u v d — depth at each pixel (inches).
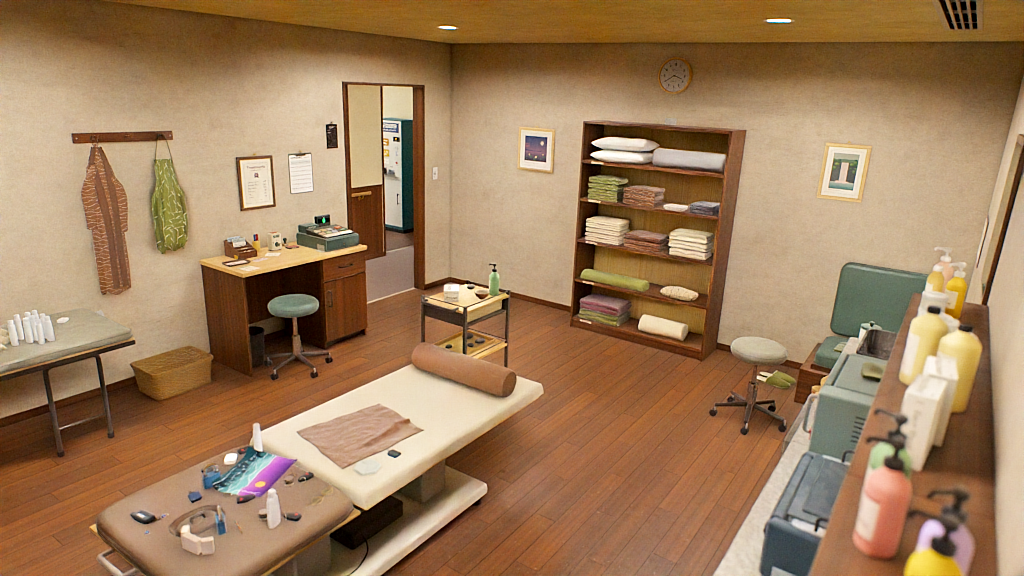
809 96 184.68
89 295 161.73
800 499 66.33
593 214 228.54
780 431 164.74
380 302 249.36
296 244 205.35
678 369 199.75
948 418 60.64
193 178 177.61
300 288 203.21
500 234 258.29
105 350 142.36
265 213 198.30
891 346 125.75
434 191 259.90
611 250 231.13
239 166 187.44
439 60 247.40
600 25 160.38
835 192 185.96
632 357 207.38
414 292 263.08
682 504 133.81
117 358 170.42
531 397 131.57
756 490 139.66
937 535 33.55
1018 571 35.83
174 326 181.55
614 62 215.38
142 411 161.58
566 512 129.71
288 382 180.33
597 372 195.17
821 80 182.07
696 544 122.03
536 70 232.66
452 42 245.34
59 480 133.06
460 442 113.93
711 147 203.06
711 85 199.33
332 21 179.99
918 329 65.78
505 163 249.30
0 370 126.31
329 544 104.82
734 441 159.22
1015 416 49.20
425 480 122.93
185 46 168.88
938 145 170.03
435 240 266.38
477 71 247.17
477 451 150.11
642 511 131.02
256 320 201.88
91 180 153.47
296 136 201.93
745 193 200.76
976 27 135.33
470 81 250.04
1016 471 43.47
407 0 128.20
